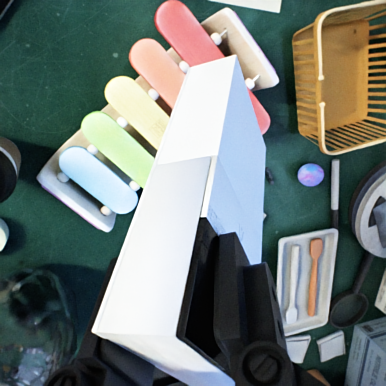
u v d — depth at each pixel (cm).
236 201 13.5
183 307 8.3
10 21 33.3
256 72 36.9
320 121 38.9
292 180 50.2
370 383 65.5
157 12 31.6
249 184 16.1
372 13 40.5
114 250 45.8
